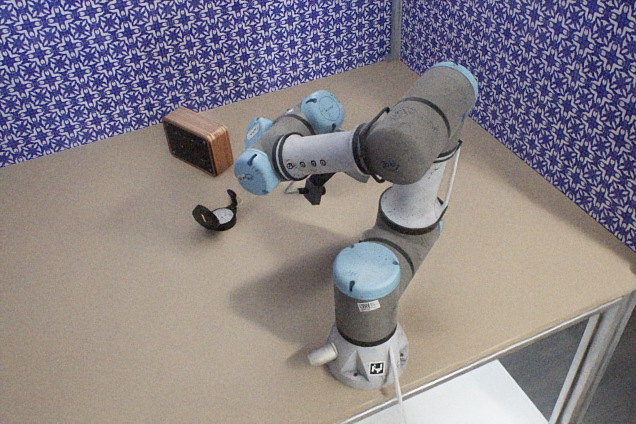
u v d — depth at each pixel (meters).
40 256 1.149
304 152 0.744
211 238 1.154
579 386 1.242
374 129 0.659
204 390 0.907
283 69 1.521
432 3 1.397
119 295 1.061
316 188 1.006
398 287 0.808
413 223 0.829
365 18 1.529
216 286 1.062
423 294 1.016
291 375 0.916
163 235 1.170
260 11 1.403
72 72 1.312
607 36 0.963
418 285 1.032
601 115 1.027
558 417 1.359
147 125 1.462
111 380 0.931
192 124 1.264
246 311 1.015
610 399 1.774
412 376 0.900
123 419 0.880
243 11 1.386
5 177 1.348
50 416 0.891
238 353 0.952
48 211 1.248
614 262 1.040
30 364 0.964
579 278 1.019
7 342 1.000
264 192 0.795
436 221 0.841
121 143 1.418
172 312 1.024
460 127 0.728
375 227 0.879
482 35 1.261
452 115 0.685
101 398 0.908
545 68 1.118
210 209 1.218
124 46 1.324
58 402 0.908
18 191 1.306
